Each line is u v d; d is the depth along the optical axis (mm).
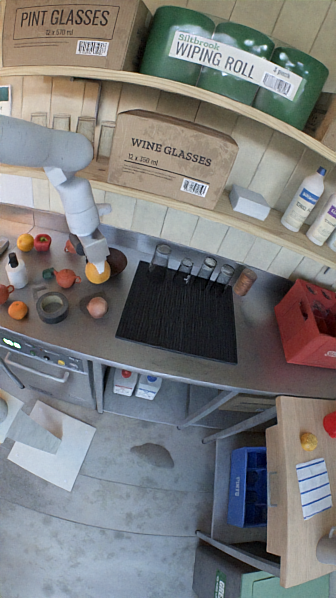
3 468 954
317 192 654
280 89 411
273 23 386
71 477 1061
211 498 1183
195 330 888
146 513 1044
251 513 903
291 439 693
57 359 788
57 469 1065
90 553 798
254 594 454
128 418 1419
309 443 661
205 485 1236
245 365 857
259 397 1255
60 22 284
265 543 923
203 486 1229
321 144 466
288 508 524
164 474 1234
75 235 505
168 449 1349
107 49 354
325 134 456
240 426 1039
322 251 760
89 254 486
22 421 613
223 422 1379
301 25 368
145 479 1185
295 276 1144
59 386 1040
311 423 751
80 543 823
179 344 833
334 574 522
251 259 1104
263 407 1381
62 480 1032
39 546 734
